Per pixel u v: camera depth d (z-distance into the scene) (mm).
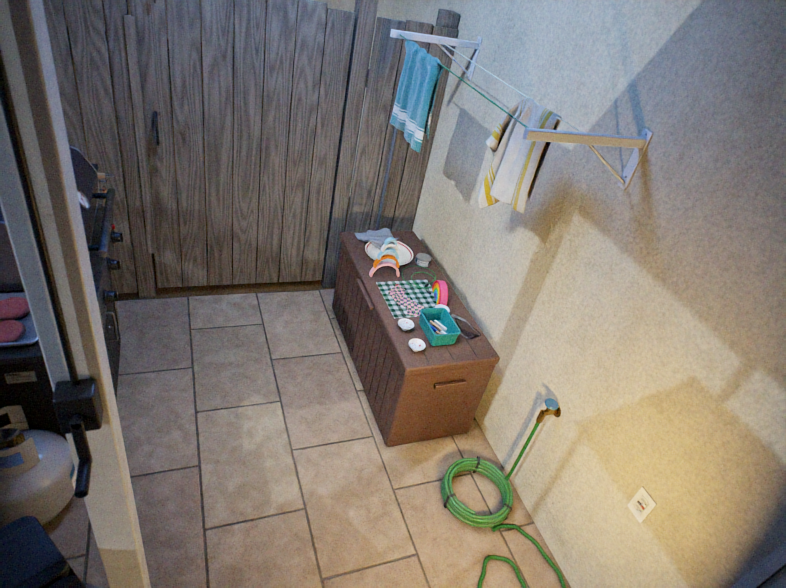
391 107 2833
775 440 1351
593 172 1891
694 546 1590
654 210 1657
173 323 2914
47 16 2101
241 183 2834
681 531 1631
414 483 2386
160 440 2312
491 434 2640
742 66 1374
